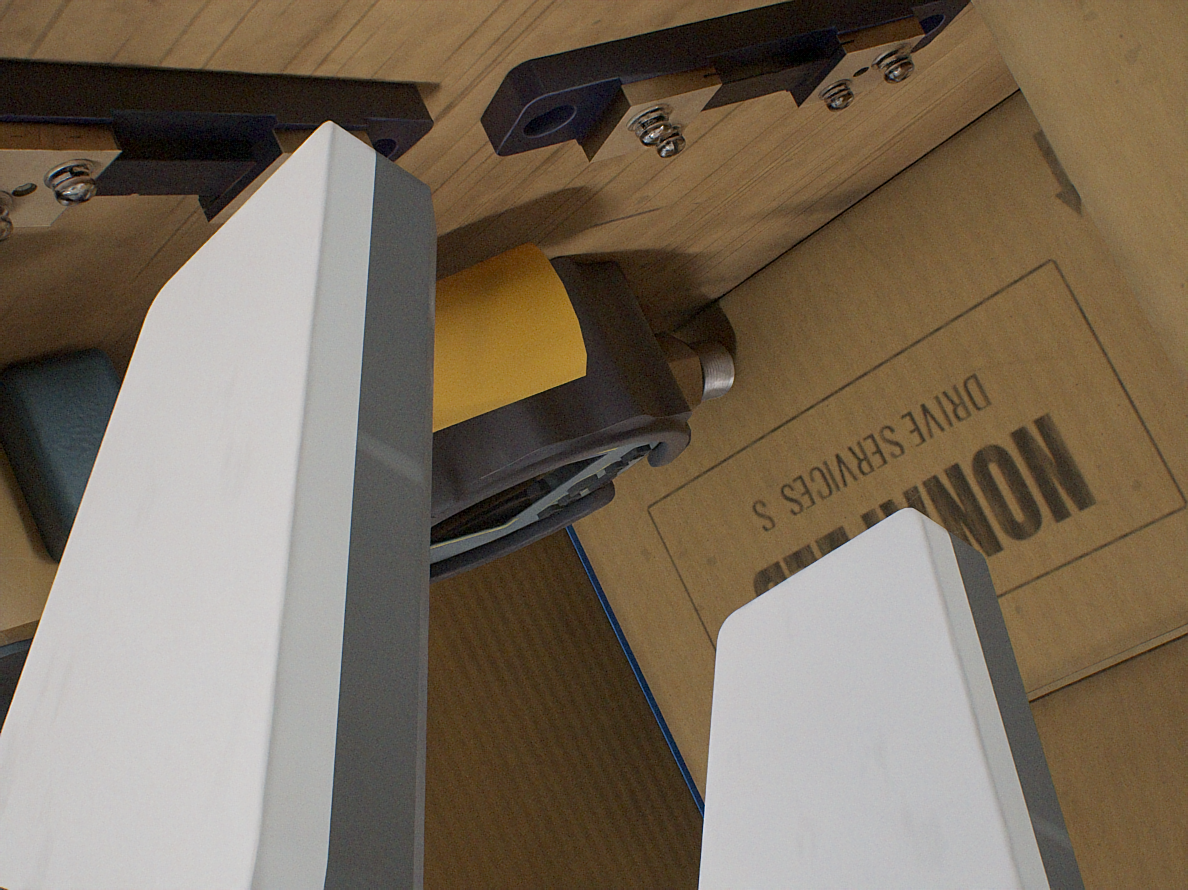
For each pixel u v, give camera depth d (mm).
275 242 99
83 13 264
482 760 680
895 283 555
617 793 714
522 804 682
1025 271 527
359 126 319
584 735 717
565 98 354
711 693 624
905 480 563
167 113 286
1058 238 519
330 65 315
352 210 97
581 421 464
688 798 737
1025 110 520
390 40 316
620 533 639
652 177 451
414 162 373
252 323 95
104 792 79
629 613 642
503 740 690
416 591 80
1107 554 524
